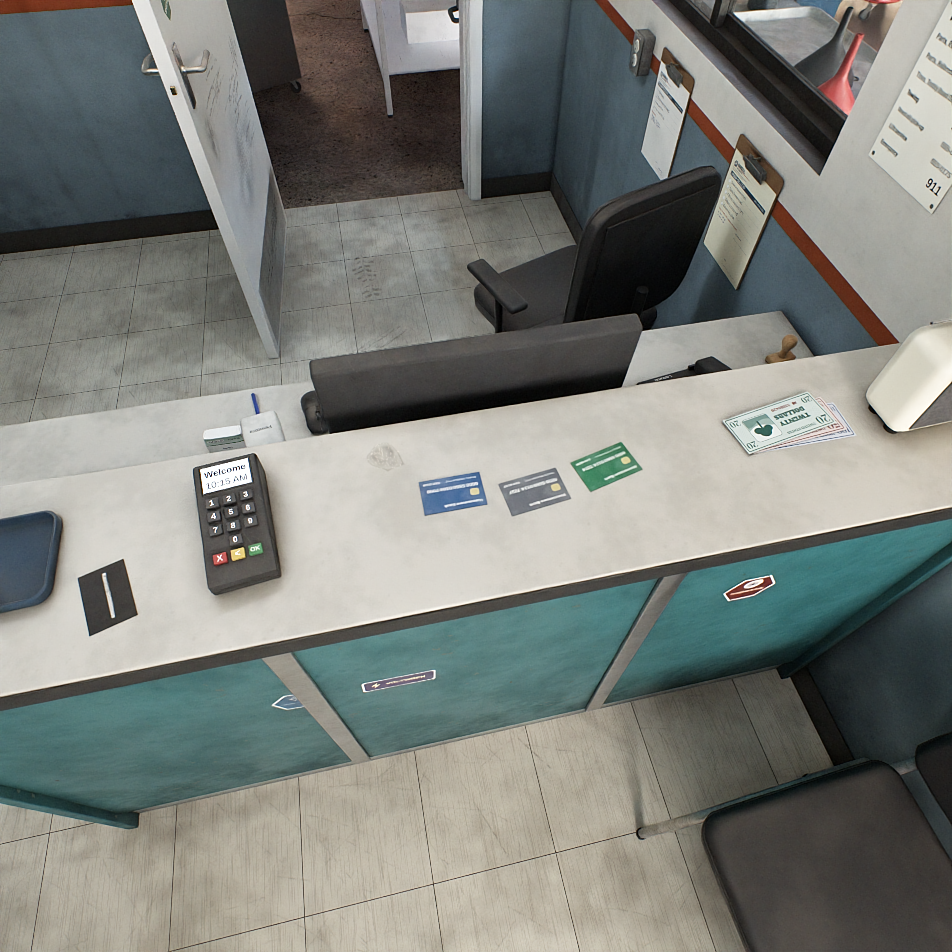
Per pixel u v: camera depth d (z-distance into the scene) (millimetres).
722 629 1278
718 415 925
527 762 1635
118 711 934
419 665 1056
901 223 1153
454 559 786
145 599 752
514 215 3042
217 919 1439
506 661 1142
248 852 1515
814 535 812
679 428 910
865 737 1498
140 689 883
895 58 1107
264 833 1538
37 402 2333
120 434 1288
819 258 1377
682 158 1868
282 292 2683
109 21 2245
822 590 1203
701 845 1530
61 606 746
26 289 2700
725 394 949
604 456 879
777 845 1126
